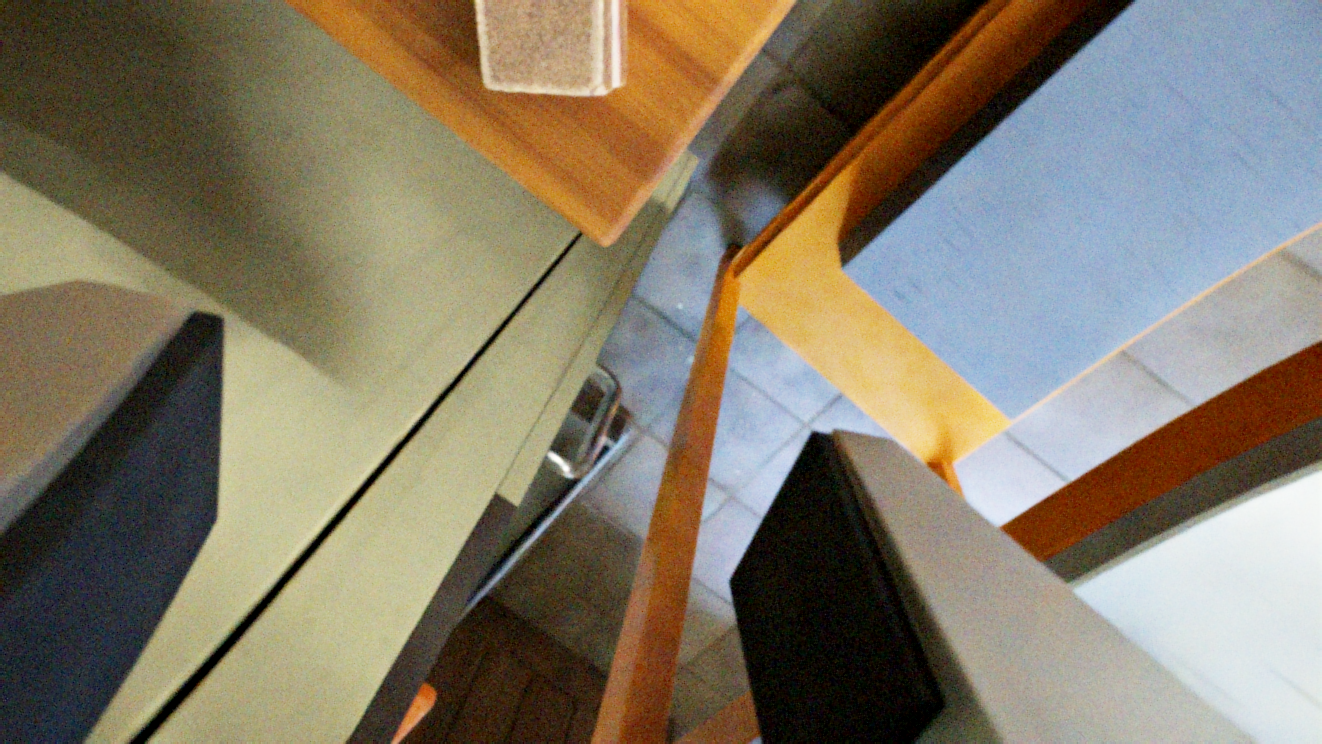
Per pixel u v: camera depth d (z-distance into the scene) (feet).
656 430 4.428
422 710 1.204
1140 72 2.565
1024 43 2.863
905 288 2.984
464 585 1.014
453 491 1.115
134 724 0.713
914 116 3.019
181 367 0.166
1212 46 2.518
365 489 1.630
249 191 1.305
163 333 0.168
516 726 4.714
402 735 1.239
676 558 1.773
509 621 5.152
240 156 1.358
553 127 0.711
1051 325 2.964
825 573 0.200
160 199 1.170
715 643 5.095
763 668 0.223
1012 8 2.822
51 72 1.237
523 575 5.083
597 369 1.901
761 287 3.421
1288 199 2.678
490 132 0.722
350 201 1.465
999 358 3.053
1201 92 2.571
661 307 4.077
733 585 0.254
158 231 1.122
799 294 3.408
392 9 0.688
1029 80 2.738
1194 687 0.821
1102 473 0.868
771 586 0.227
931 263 2.926
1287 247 3.520
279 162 1.415
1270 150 2.622
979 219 2.830
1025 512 0.919
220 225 1.205
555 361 1.521
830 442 0.220
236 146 1.371
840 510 0.199
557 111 0.704
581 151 0.716
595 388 2.304
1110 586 0.785
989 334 3.016
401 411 1.155
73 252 1.017
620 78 0.657
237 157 1.351
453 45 0.693
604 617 5.148
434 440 1.164
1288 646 0.782
